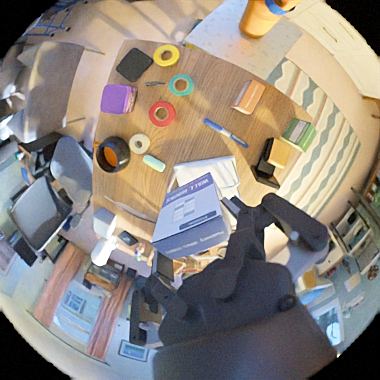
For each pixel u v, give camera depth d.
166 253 0.135
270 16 0.125
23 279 0.989
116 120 0.387
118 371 0.626
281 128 0.346
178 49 0.271
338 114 0.765
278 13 0.098
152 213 0.551
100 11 0.432
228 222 0.131
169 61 0.279
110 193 0.530
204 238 0.124
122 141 0.395
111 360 0.819
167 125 0.385
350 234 1.019
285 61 0.685
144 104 0.359
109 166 0.442
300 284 1.055
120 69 0.298
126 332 1.545
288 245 0.063
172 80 0.306
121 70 0.300
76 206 1.742
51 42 0.214
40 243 0.590
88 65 0.815
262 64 0.322
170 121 0.362
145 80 0.323
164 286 0.082
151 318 0.078
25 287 0.898
